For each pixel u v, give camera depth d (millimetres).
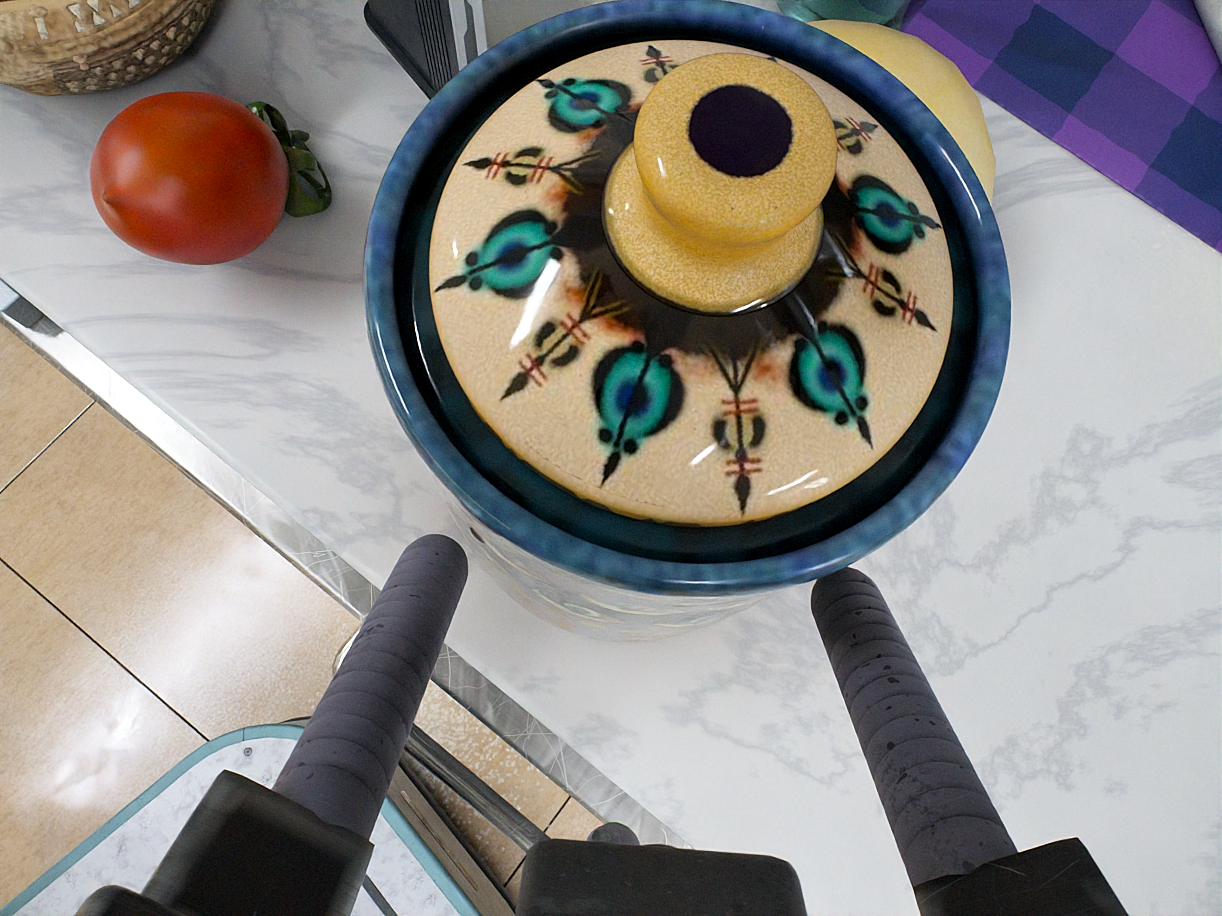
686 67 115
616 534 140
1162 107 370
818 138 113
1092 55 374
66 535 1193
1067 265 347
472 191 143
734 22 164
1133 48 377
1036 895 113
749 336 129
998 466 322
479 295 137
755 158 112
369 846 121
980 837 125
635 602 158
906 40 289
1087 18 379
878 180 145
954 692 299
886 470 147
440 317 141
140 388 308
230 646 1170
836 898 279
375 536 299
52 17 268
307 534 327
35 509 1200
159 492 1218
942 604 307
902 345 139
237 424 306
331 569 324
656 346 129
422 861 881
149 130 259
